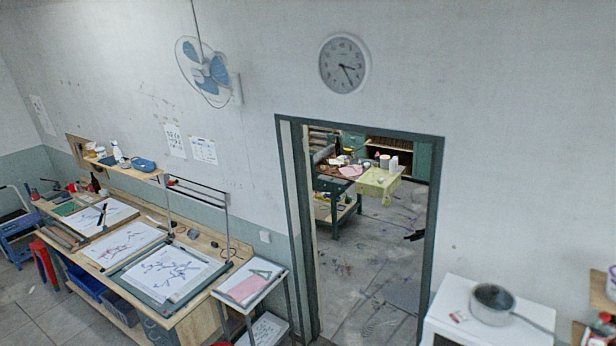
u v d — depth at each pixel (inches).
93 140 154.14
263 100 85.37
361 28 63.94
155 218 140.64
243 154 98.20
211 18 84.43
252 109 88.85
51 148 190.41
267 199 100.10
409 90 63.39
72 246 126.82
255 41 79.44
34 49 150.74
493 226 64.58
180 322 98.44
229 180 107.17
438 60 58.52
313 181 165.08
